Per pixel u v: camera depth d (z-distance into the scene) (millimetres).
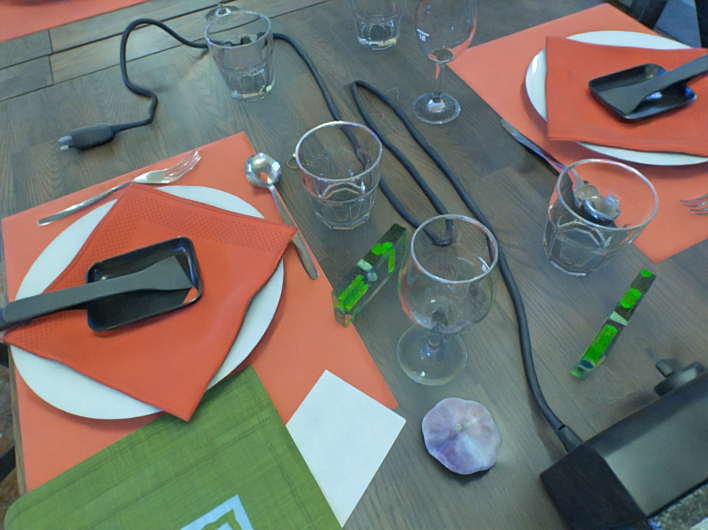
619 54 626
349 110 620
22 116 656
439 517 353
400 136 587
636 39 635
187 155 590
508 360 418
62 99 672
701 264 461
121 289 451
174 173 573
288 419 400
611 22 700
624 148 521
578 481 297
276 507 359
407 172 552
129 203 515
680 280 452
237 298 434
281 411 404
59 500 372
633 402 391
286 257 494
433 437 354
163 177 567
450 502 358
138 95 666
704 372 296
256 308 438
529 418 389
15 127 643
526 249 483
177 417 404
